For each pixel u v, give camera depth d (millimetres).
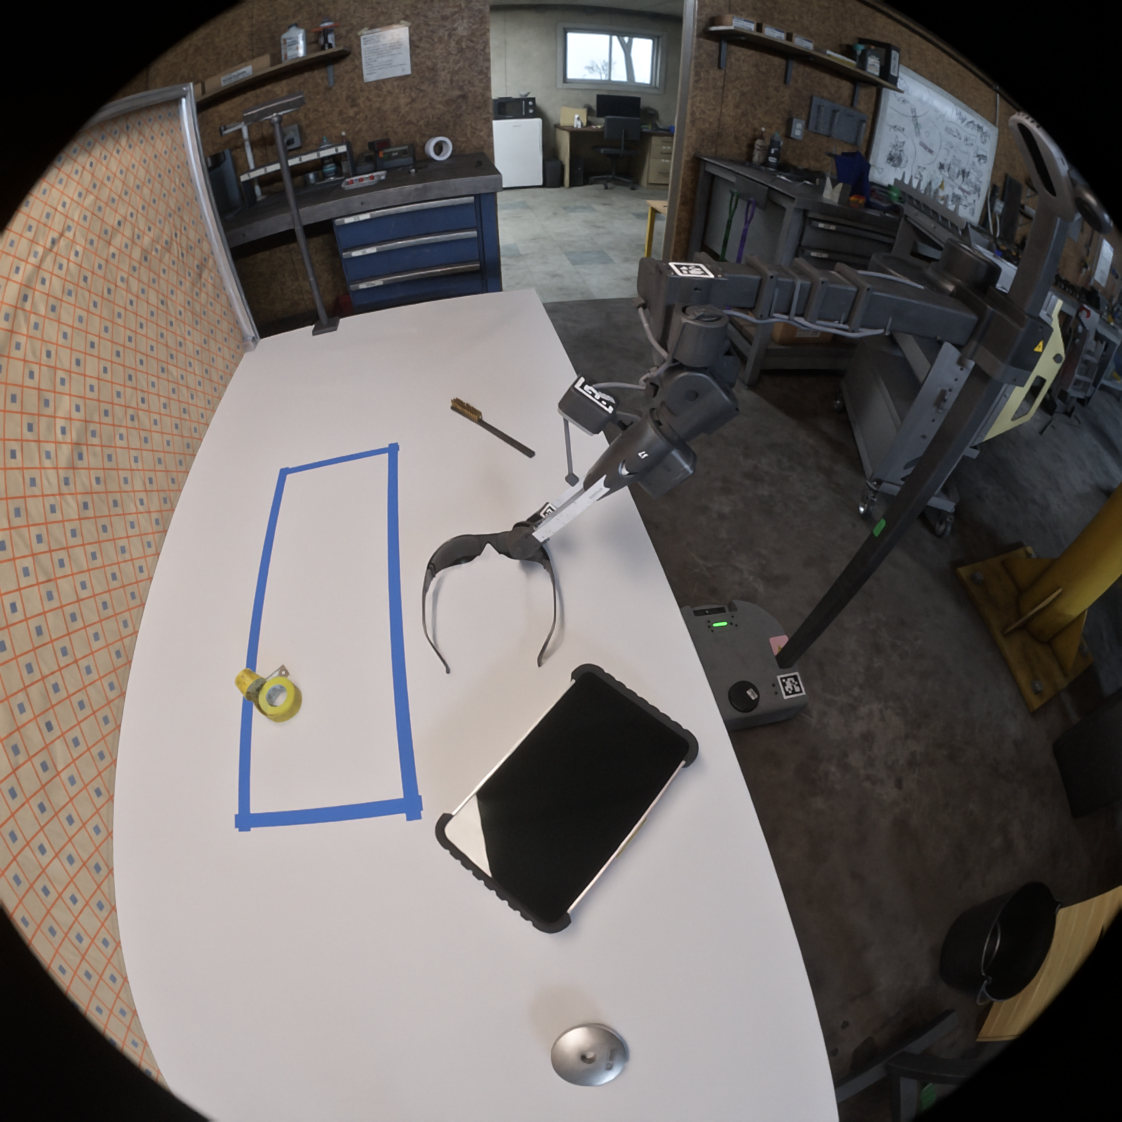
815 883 924
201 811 394
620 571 580
